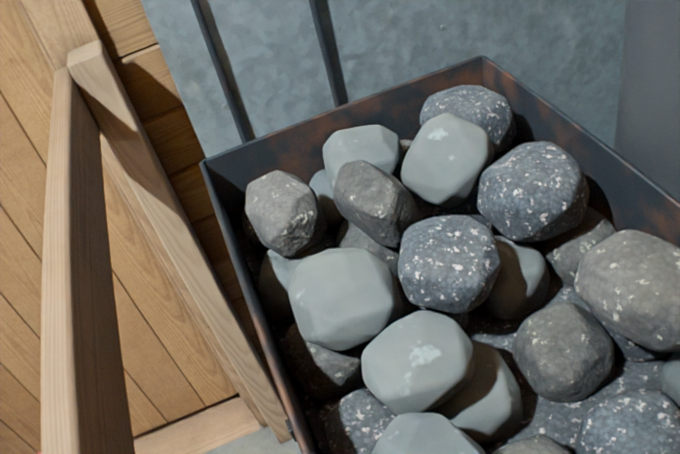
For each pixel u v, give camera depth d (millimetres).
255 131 846
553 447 342
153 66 762
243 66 781
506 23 883
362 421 381
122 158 749
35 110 812
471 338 456
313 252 501
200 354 1223
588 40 957
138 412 1263
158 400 1263
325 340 399
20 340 1038
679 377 359
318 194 561
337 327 394
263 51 778
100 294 457
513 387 383
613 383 403
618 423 341
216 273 1009
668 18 371
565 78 989
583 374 383
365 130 535
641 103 434
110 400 379
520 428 395
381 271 419
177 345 1185
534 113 537
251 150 563
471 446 314
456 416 373
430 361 349
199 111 797
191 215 922
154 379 1220
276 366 370
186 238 859
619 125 484
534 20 896
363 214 442
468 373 354
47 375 339
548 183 424
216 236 964
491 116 509
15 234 913
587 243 453
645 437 330
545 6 888
